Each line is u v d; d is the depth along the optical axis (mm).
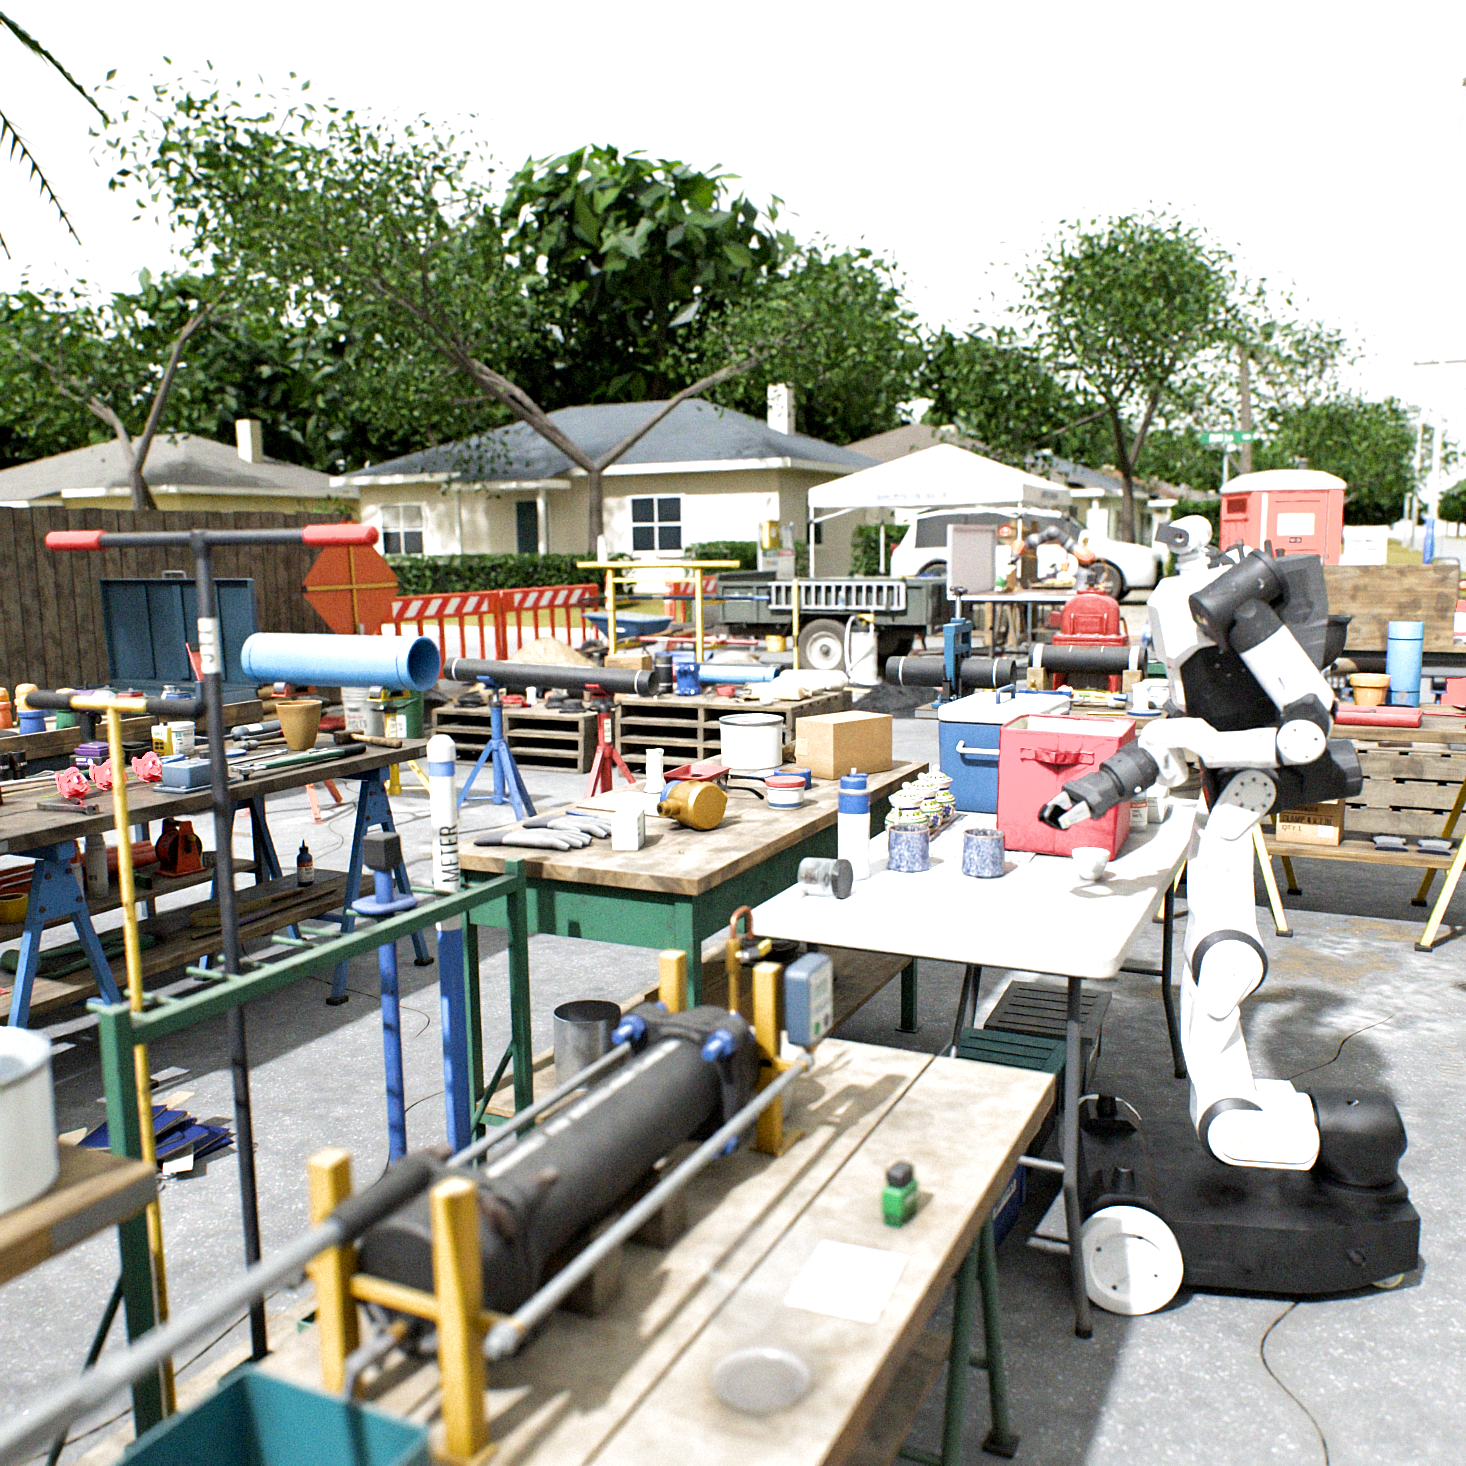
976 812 3487
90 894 4571
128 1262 1832
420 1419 1308
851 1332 1441
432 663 7046
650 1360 1397
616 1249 1506
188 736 4377
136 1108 1817
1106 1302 2532
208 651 2006
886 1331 1442
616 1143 1531
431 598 13162
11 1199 1324
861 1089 2079
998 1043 3333
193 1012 1898
